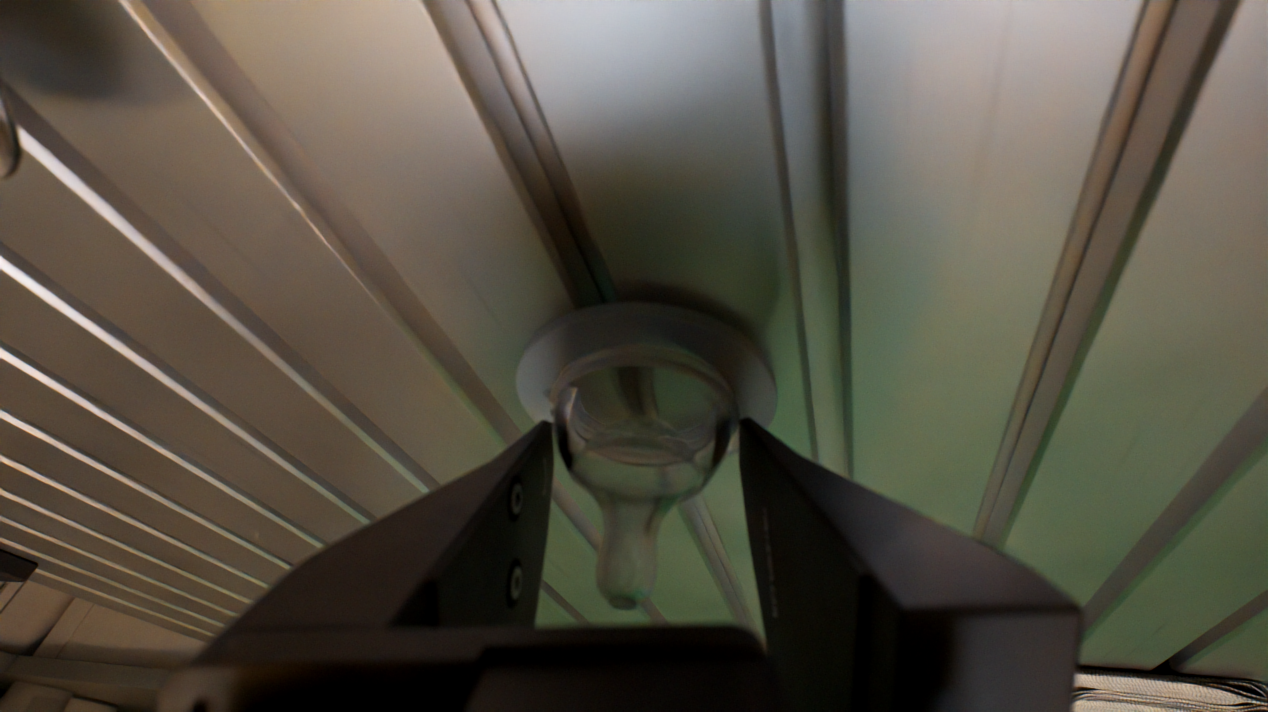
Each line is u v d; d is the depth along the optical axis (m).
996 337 0.117
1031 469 0.154
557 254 0.116
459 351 0.143
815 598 0.086
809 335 0.141
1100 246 0.106
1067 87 0.080
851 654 0.073
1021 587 0.066
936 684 0.064
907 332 0.119
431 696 0.058
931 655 0.063
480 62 0.093
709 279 0.115
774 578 0.108
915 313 0.115
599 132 0.094
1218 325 0.108
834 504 0.089
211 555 0.313
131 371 0.169
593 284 0.134
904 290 0.111
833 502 0.089
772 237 0.105
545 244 0.113
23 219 0.125
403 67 0.089
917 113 0.085
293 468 0.210
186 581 0.354
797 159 0.106
